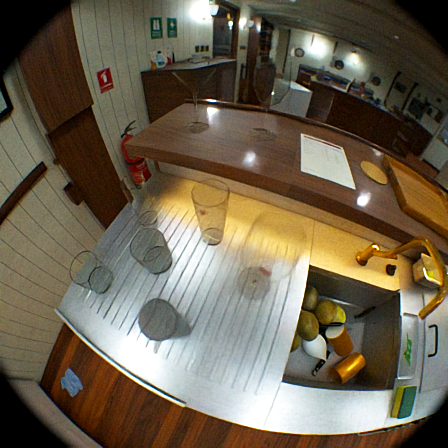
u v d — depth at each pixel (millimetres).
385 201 368
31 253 657
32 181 578
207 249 466
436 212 366
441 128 2415
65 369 729
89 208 1058
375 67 3581
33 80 316
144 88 1115
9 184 444
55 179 741
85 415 556
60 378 667
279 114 584
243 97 3108
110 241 455
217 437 657
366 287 448
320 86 2461
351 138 561
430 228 332
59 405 516
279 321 368
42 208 697
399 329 333
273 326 364
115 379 806
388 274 442
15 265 540
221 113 560
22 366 450
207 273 429
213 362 313
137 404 731
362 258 453
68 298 341
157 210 529
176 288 401
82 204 1012
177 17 923
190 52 1369
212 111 569
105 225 1223
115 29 580
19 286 564
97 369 815
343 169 420
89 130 805
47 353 725
